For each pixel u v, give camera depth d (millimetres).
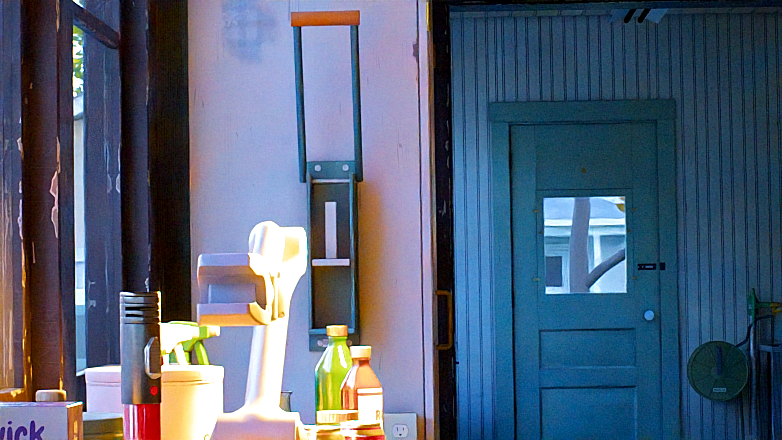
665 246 12426
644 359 12426
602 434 12421
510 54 12516
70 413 1789
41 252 3647
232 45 4869
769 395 12391
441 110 7890
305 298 4841
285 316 2961
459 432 12439
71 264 3745
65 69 3718
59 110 3659
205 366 3200
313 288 4812
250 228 4851
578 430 12426
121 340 2084
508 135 12480
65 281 3685
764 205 12436
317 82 4859
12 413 1780
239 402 4836
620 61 12495
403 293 4835
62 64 3691
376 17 4861
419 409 4823
